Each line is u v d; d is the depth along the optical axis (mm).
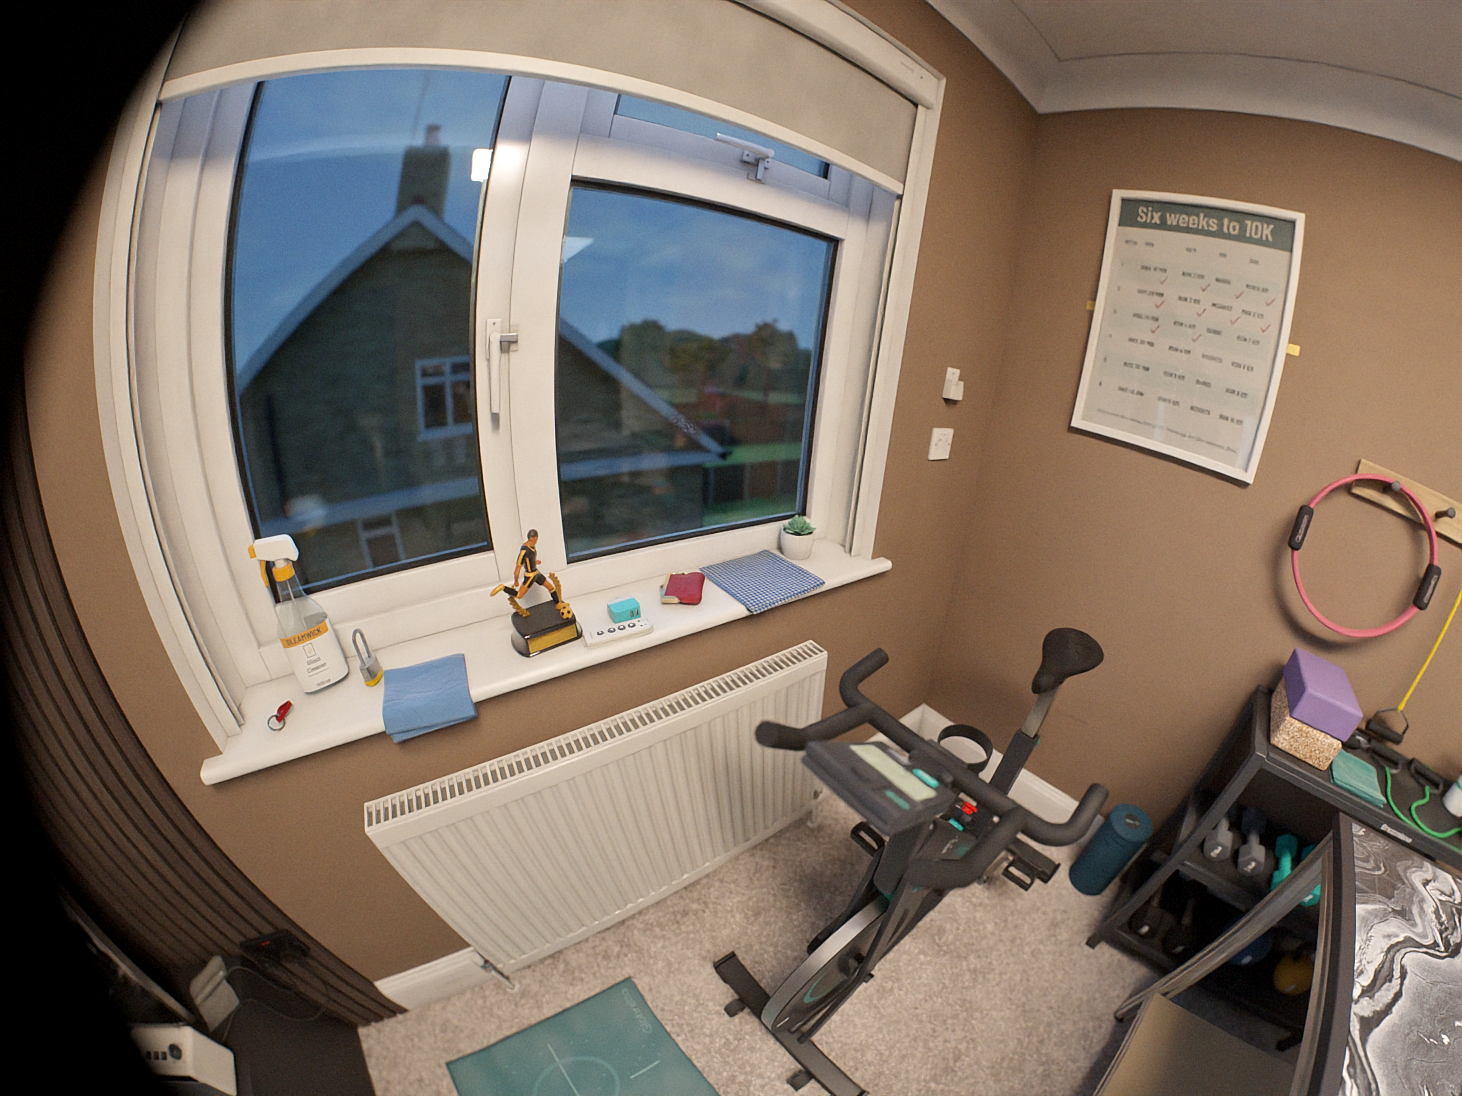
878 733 1621
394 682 471
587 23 303
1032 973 973
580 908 740
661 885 921
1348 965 263
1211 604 1020
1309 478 794
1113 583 1204
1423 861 359
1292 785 895
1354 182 498
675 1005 778
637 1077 580
